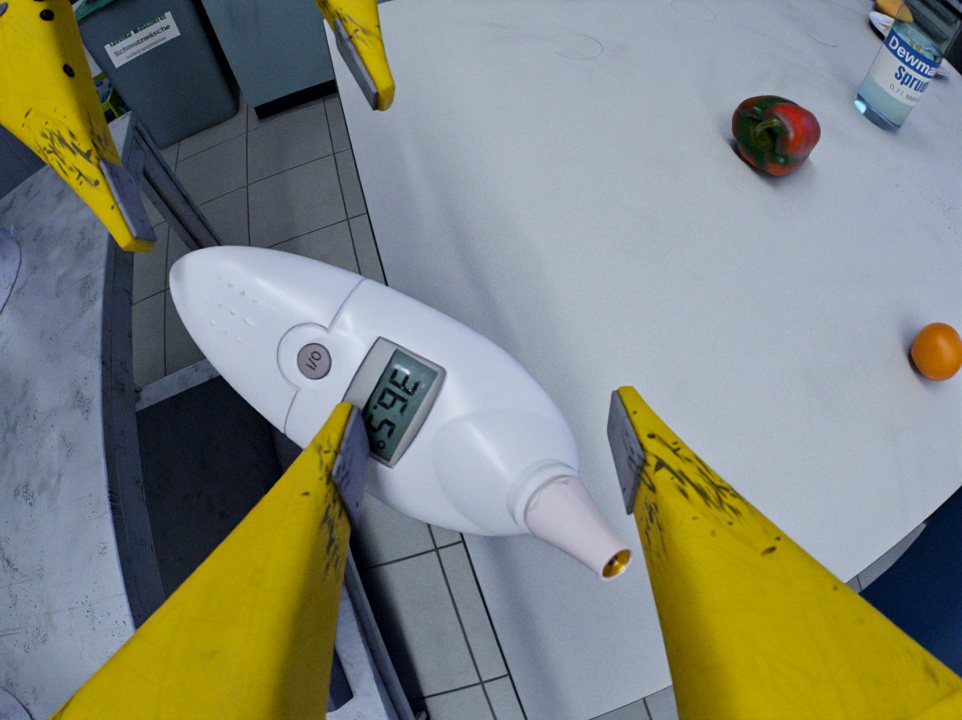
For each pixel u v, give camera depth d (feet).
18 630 0.783
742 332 1.102
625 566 0.280
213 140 5.023
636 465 0.266
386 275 1.199
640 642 0.852
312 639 0.202
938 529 1.129
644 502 0.262
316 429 0.355
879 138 1.411
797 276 1.160
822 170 1.322
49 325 1.143
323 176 4.596
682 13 1.720
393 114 1.445
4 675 0.720
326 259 4.183
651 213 1.246
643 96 1.451
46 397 1.048
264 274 0.346
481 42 1.604
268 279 0.346
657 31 1.639
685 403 1.041
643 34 1.625
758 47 1.625
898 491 0.916
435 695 2.830
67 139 0.243
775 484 0.957
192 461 2.673
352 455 0.297
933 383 1.016
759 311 1.122
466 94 1.469
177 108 4.655
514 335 1.121
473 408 0.346
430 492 0.353
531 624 0.881
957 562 0.906
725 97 1.460
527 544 0.945
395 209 1.281
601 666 0.839
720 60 1.562
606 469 0.996
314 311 0.346
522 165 1.326
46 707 0.704
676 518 0.220
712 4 1.780
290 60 4.340
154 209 4.647
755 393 1.041
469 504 0.344
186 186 4.737
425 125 1.413
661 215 1.243
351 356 0.346
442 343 0.352
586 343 1.107
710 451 0.996
